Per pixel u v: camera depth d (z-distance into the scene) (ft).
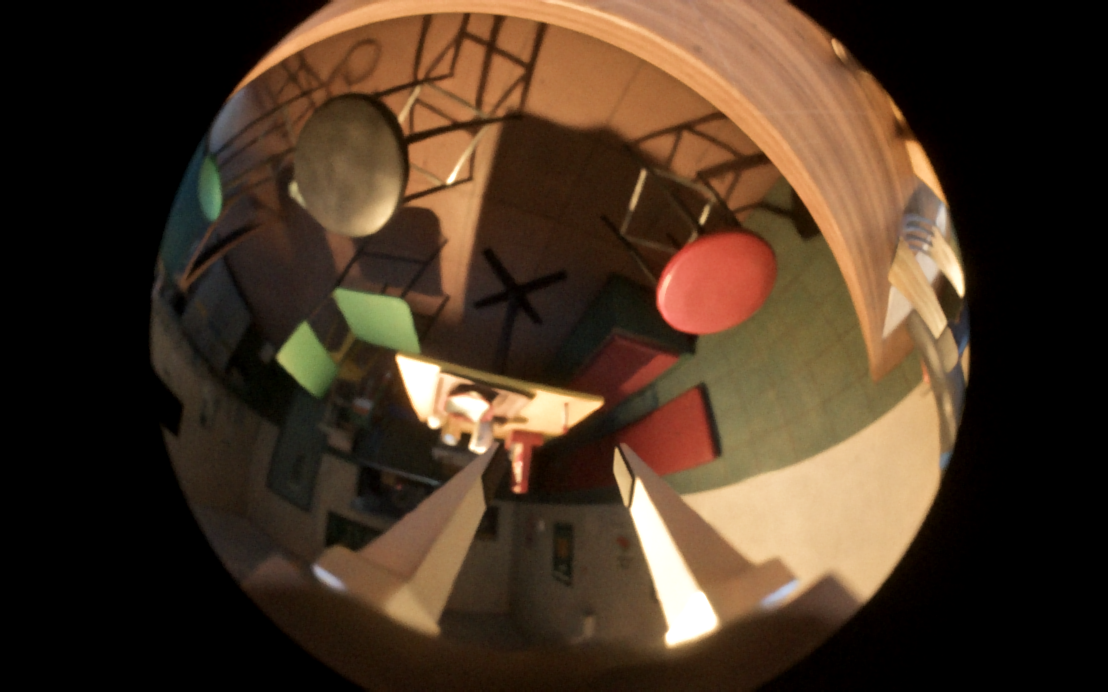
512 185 2.934
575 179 2.860
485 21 1.054
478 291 4.476
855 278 0.317
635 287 4.057
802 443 1.604
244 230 1.837
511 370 6.693
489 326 5.264
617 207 3.148
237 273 3.264
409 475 8.639
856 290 0.362
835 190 0.192
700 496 2.583
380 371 7.318
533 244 3.690
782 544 1.220
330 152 0.723
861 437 0.959
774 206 2.422
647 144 2.390
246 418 4.912
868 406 0.982
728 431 2.605
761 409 2.253
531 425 3.040
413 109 1.909
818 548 0.797
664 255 3.719
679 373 3.831
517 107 2.088
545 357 6.131
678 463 3.013
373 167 0.878
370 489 20.121
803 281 1.994
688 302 1.612
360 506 16.813
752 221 2.841
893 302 0.307
